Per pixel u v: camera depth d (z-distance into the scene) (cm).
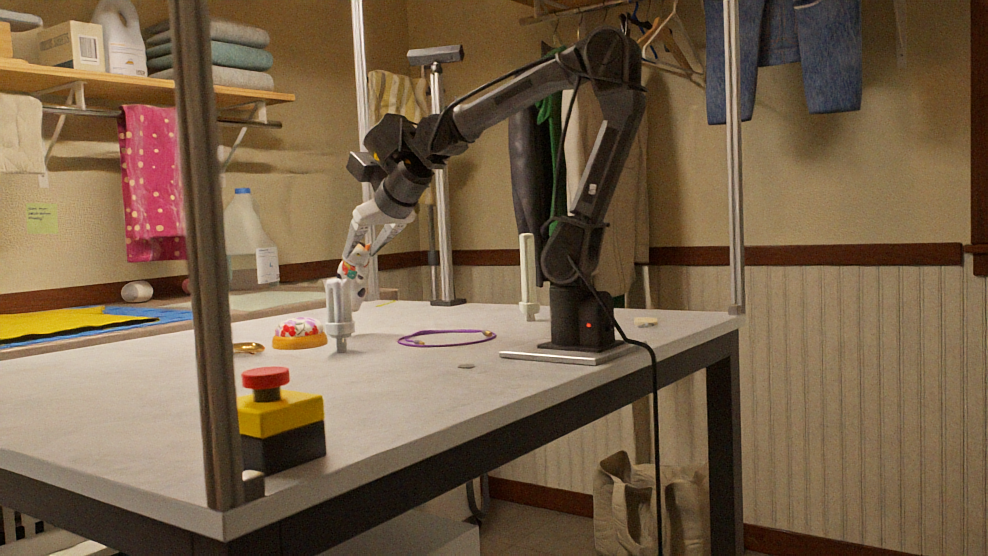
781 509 247.3
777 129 237.8
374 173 128.3
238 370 114.1
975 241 209.9
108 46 199.9
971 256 212.3
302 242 271.6
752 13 208.7
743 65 210.6
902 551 228.6
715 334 135.2
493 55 292.9
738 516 147.9
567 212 237.8
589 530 275.3
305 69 272.2
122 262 219.9
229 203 247.8
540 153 233.5
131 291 208.6
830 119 229.2
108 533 70.1
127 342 147.6
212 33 215.2
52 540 153.8
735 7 141.7
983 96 206.0
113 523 69.4
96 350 139.6
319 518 66.7
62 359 131.5
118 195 218.8
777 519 248.3
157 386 105.4
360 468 69.0
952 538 220.9
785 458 245.2
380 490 72.5
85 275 211.6
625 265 244.6
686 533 239.9
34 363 128.9
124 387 105.8
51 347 144.3
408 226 315.4
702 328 131.7
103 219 215.4
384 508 72.9
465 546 149.5
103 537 70.7
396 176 121.5
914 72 216.0
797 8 202.2
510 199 294.4
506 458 88.3
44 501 76.8
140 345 143.1
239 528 59.2
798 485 243.7
